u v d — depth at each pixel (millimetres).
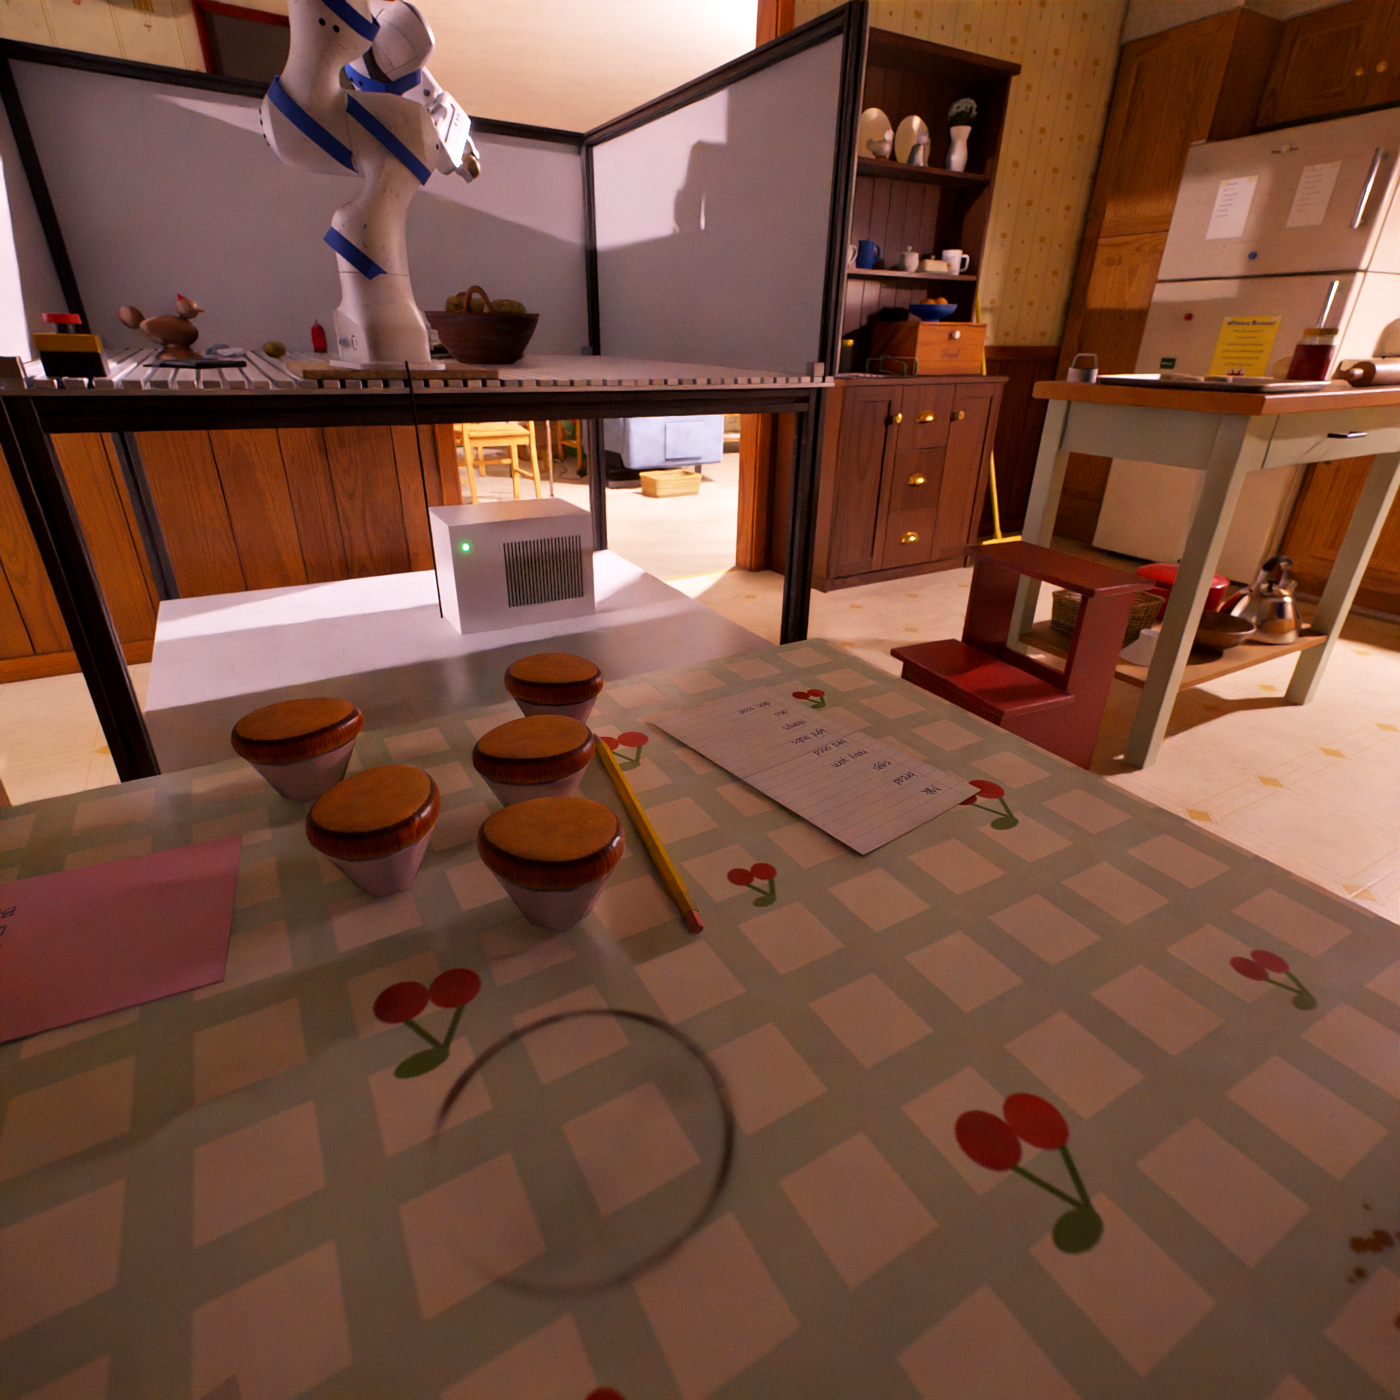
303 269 2201
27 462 1097
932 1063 276
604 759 454
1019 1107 261
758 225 1803
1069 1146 249
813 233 1651
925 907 350
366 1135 248
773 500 3457
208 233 2076
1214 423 1682
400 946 322
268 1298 207
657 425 5155
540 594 2144
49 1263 215
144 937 323
